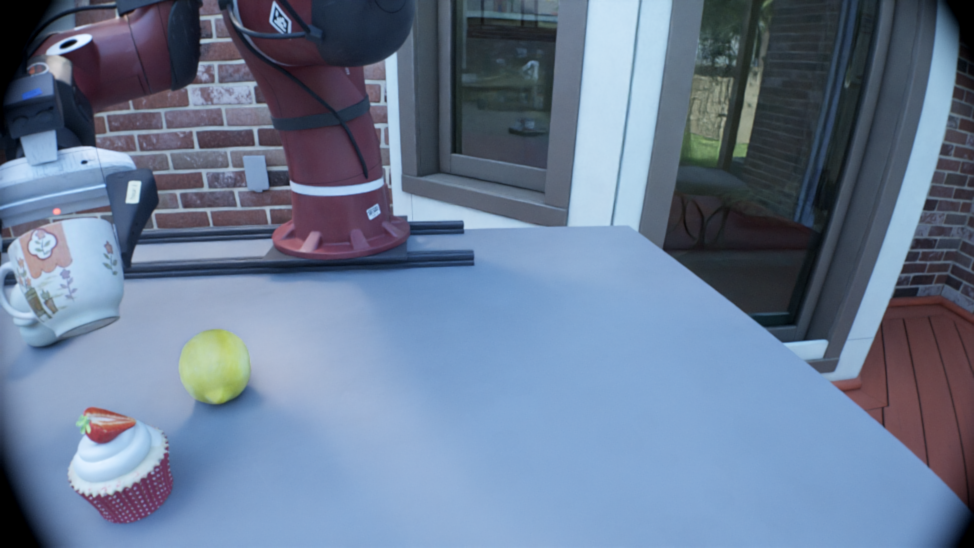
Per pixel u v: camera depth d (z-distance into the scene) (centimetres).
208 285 60.1
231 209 157.8
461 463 34.6
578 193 119.8
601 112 109.1
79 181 31.0
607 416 39.9
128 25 39.2
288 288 60.2
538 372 45.4
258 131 147.9
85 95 36.3
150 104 138.3
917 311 218.1
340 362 45.8
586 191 118.3
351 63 45.0
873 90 121.2
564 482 33.3
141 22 39.5
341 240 65.1
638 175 112.5
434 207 152.4
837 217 138.1
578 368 46.3
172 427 36.0
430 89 145.4
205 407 38.6
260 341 48.5
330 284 61.8
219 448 34.4
